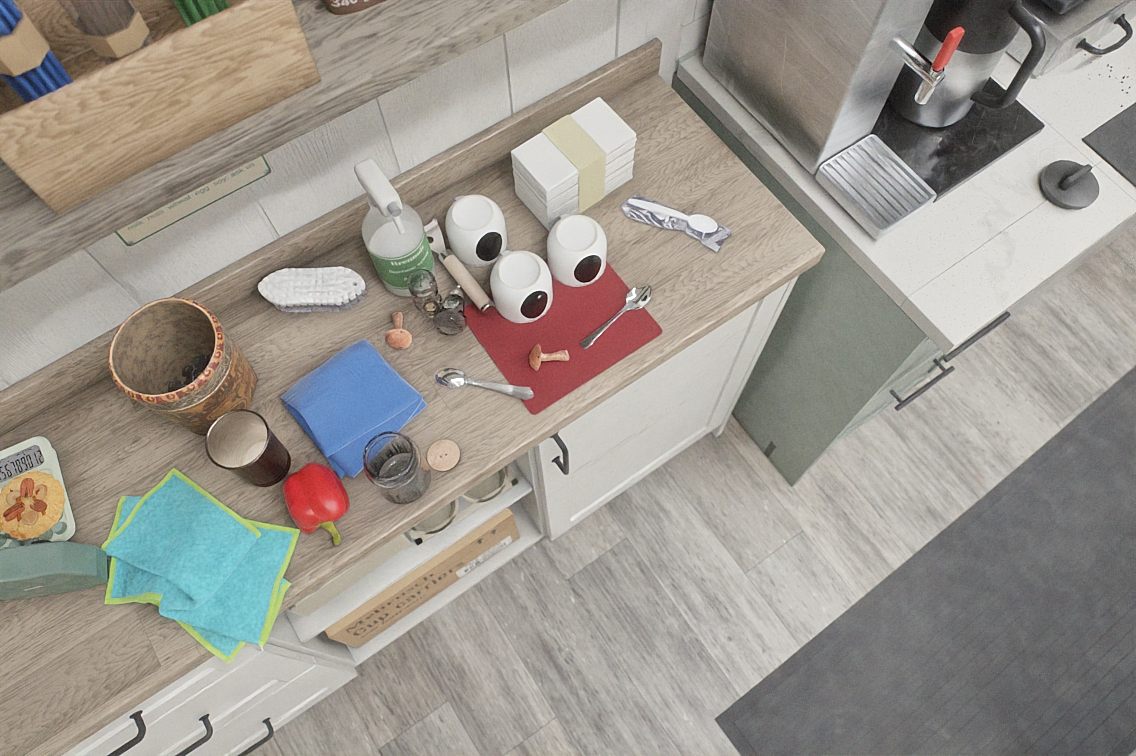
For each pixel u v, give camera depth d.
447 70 1.143
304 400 1.123
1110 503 2.031
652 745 1.816
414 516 1.103
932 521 2.024
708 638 1.910
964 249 1.287
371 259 1.267
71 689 1.009
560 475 1.477
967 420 2.133
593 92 1.350
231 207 1.103
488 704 1.851
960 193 1.331
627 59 1.343
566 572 1.971
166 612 1.037
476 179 1.330
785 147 1.348
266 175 1.091
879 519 2.026
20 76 0.662
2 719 0.996
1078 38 1.373
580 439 1.396
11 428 1.145
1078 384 2.175
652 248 1.276
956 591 1.946
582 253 1.181
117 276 1.085
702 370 1.523
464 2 0.809
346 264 1.263
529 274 1.170
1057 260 1.279
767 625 1.922
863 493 2.053
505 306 1.182
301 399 1.125
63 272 1.015
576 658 1.892
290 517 1.100
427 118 1.194
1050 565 1.970
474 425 1.154
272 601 1.046
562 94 1.313
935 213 1.314
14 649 1.029
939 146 1.328
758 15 1.227
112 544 1.068
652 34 1.357
